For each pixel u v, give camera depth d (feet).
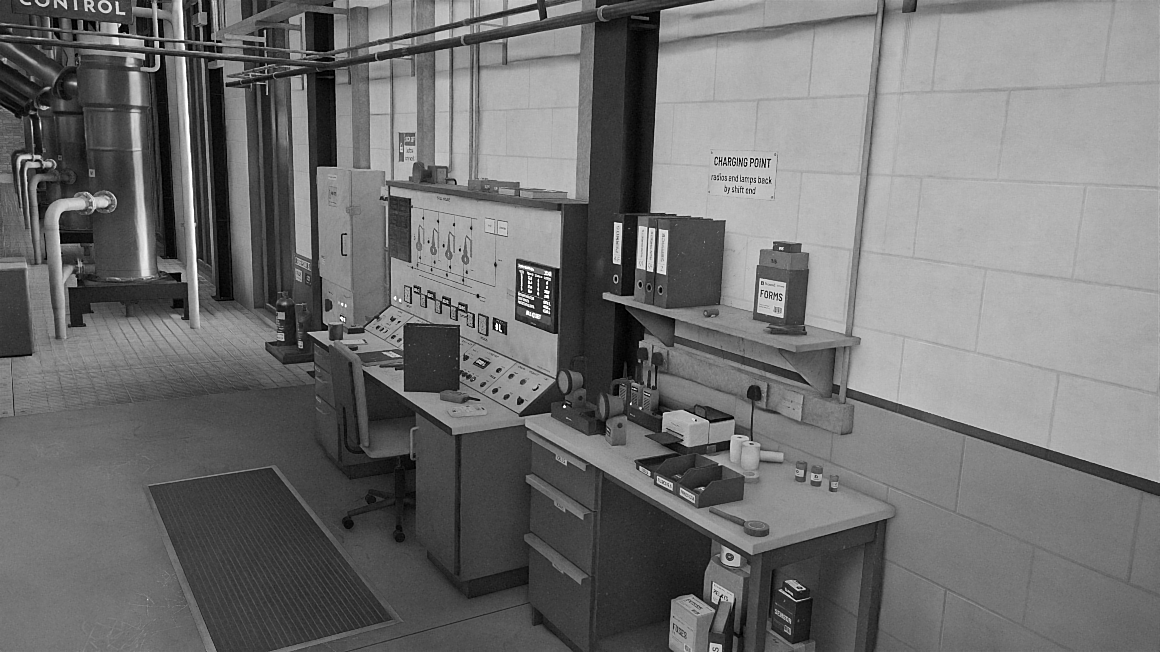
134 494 15.571
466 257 14.673
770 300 9.456
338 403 14.403
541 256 12.586
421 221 16.158
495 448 12.077
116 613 11.713
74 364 24.173
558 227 12.134
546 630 11.612
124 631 11.298
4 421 19.241
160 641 11.097
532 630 11.601
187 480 16.247
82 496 15.421
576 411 10.857
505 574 12.587
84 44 17.595
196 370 23.948
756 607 8.011
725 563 10.035
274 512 14.965
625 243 10.819
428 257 16.016
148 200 29.797
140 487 15.886
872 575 8.787
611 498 10.157
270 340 27.850
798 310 9.398
